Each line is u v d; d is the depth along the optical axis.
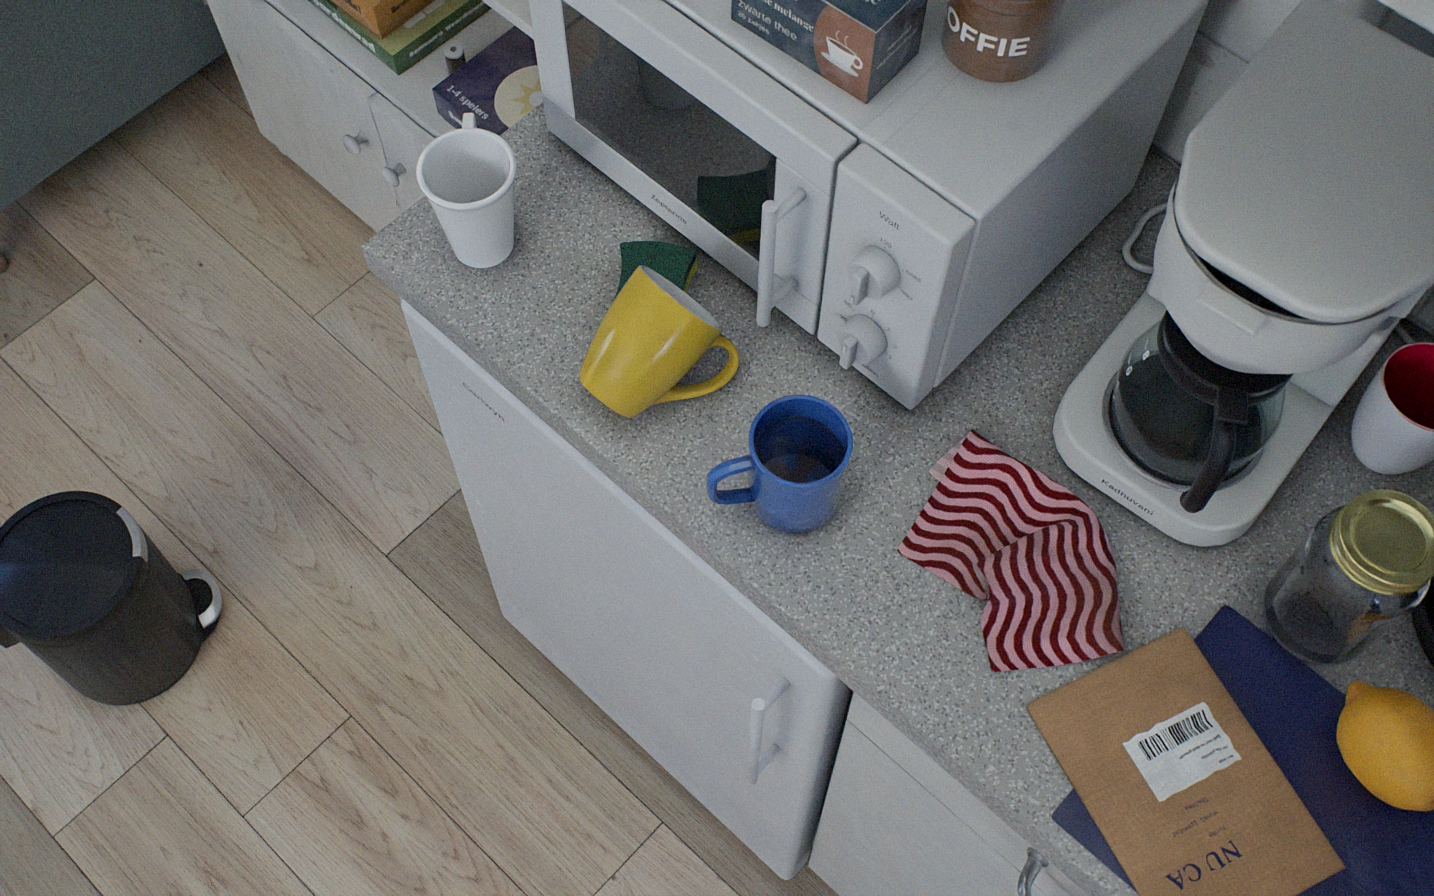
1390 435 1.194
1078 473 1.248
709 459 1.267
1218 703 1.160
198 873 1.991
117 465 2.277
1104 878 1.103
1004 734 1.154
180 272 2.443
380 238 1.375
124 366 2.360
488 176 1.332
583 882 1.984
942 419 1.285
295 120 2.311
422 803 2.034
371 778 2.051
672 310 1.207
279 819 2.025
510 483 1.565
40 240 2.474
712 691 1.542
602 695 1.979
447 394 1.505
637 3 1.167
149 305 2.413
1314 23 1.054
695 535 1.234
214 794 2.041
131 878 1.988
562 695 2.106
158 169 2.543
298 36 2.069
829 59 1.107
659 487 1.255
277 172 2.539
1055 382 1.301
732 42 1.146
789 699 1.358
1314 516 1.241
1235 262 0.960
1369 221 0.974
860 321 1.209
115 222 2.491
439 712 2.094
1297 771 1.139
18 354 2.370
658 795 2.039
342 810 2.030
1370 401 1.204
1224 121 1.013
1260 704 1.164
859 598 1.207
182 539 2.219
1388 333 1.153
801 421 1.216
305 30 2.074
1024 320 1.331
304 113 2.255
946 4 1.113
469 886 1.982
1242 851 1.106
